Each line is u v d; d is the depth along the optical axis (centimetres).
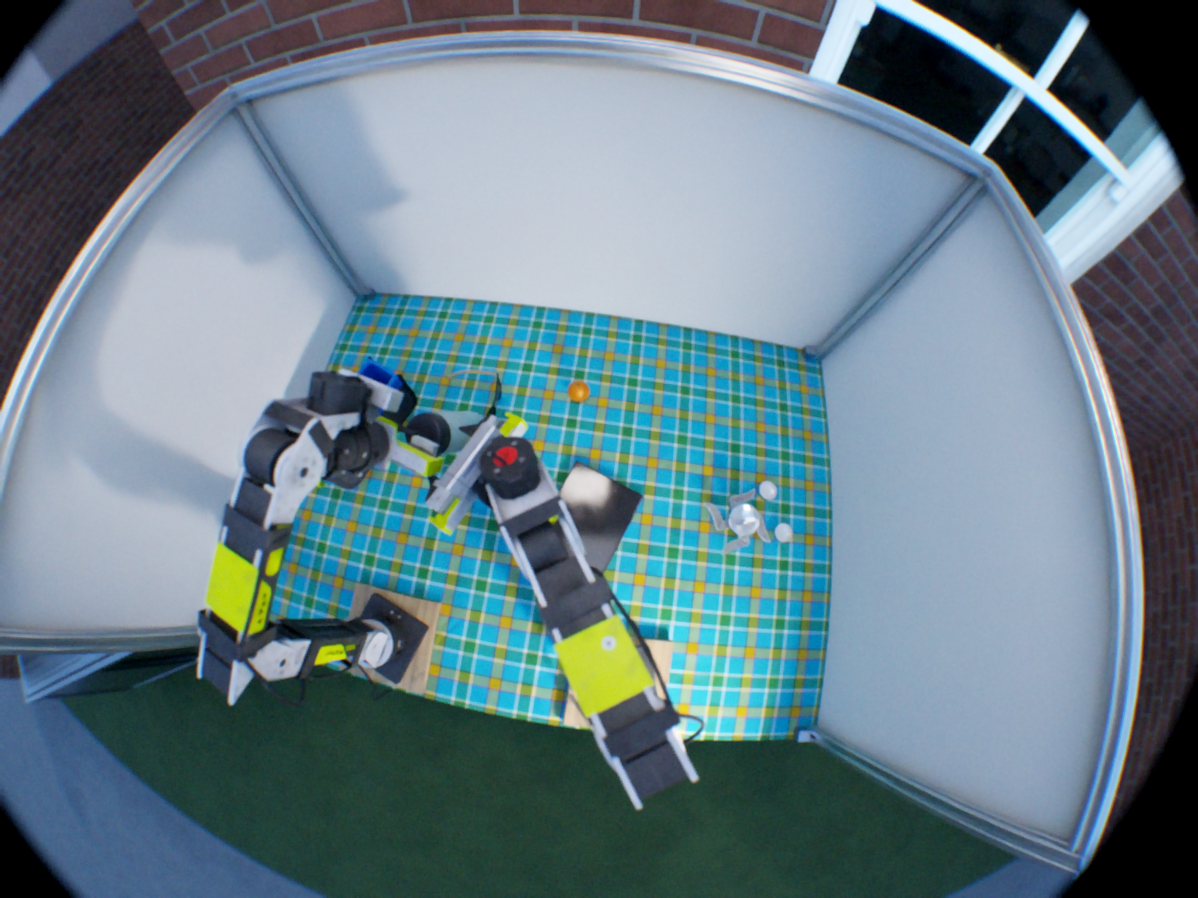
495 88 47.9
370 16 49.6
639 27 51.1
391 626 69.1
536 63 43.5
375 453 45.7
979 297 43.8
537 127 54.1
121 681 101.4
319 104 49.1
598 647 34.4
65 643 27.8
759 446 88.5
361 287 100.2
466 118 53.2
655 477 86.1
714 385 93.6
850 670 63.2
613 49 38.8
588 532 81.3
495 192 68.1
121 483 42.4
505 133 55.7
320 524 82.4
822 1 36.8
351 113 51.6
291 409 34.3
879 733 49.3
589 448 88.4
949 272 50.2
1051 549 28.5
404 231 80.1
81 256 28.5
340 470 39.5
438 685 71.7
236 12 40.9
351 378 39.1
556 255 82.7
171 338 49.2
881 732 49.0
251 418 72.2
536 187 66.0
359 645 55.0
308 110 50.0
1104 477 21.0
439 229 78.8
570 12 50.0
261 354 72.1
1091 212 45.2
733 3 42.7
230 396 65.4
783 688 70.7
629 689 32.0
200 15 38.0
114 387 39.7
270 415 33.6
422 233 80.4
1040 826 13.9
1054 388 30.4
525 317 100.0
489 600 77.6
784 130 46.2
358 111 51.3
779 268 73.6
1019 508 34.9
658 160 56.8
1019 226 32.1
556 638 35.4
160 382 48.5
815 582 78.0
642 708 31.2
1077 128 29.8
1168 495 78.5
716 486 85.4
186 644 52.6
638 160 57.5
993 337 41.4
